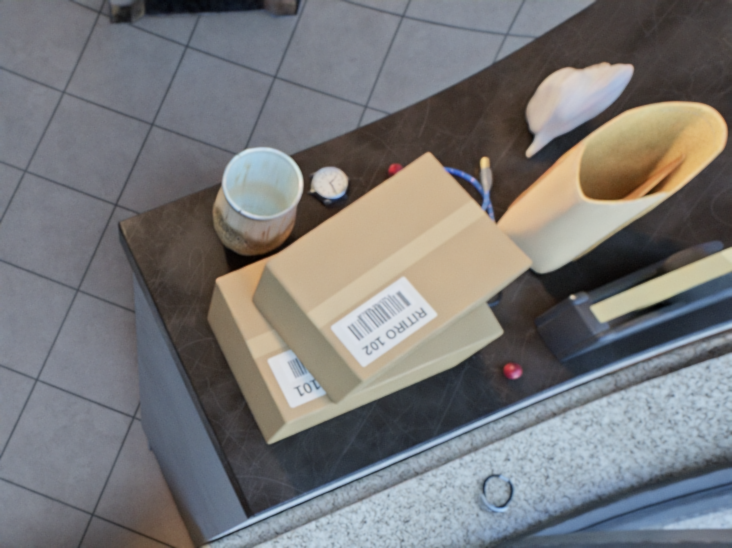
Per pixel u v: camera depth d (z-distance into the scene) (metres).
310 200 0.691
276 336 0.557
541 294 0.665
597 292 0.630
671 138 0.617
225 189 0.587
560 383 0.643
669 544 0.727
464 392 0.640
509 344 0.652
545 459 1.084
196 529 1.204
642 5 0.730
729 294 0.610
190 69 1.805
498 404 0.637
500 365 0.647
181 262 0.673
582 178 0.667
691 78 0.712
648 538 0.755
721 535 0.702
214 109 1.775
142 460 1.541
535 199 0.622
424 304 0.489
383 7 1.843
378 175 0.698
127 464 1.538
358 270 0.495
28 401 1.575
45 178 1.723
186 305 0.662
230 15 1.843
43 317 1.628
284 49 1.819
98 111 1.772
